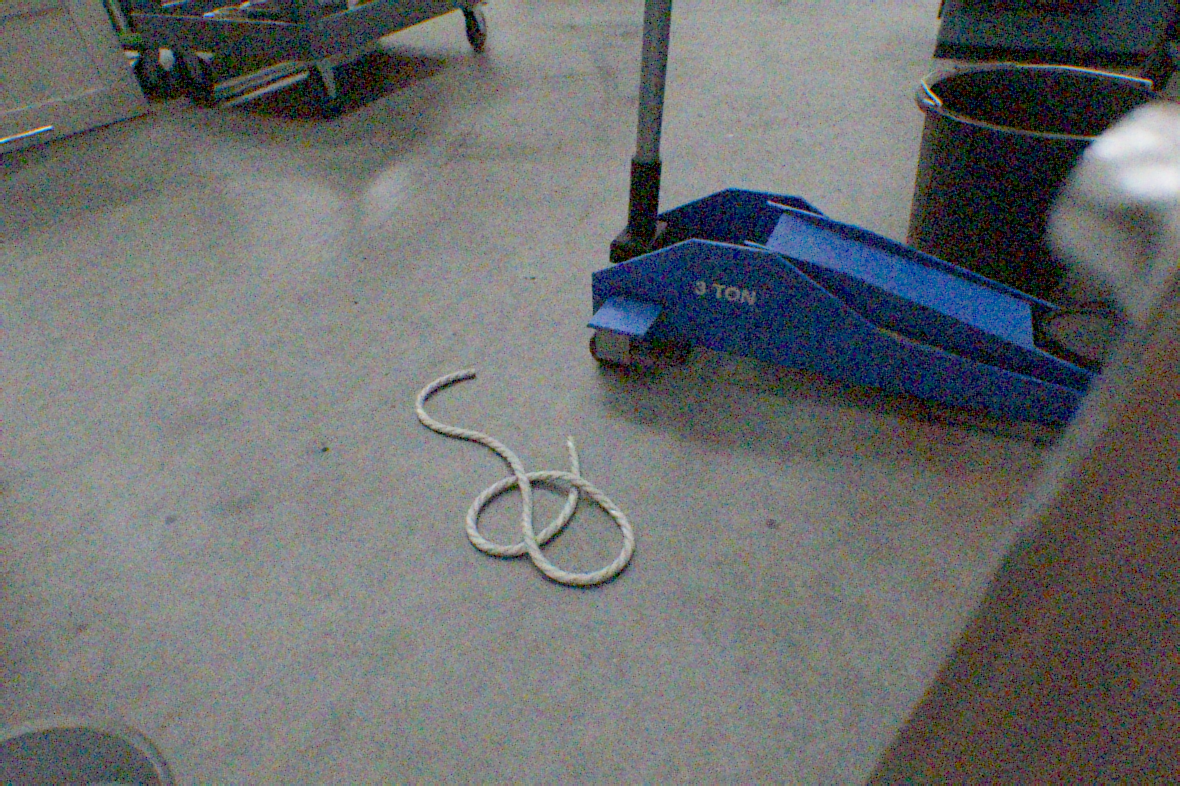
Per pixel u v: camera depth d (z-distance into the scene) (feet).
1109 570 0.502
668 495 2.446
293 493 2.531
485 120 5.828
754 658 1.952
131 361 3.243
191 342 3.349
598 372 3.024
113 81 6.085
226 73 7.464
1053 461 0.526
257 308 3.573
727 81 6.427
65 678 1.994
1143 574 0.477
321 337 3.335
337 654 2.017
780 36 7.714
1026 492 2.387
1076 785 0.582
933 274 2.759
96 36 5.865
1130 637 0.499
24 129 5.697
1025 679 0.609
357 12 5.828
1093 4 5.923
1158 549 0.462
